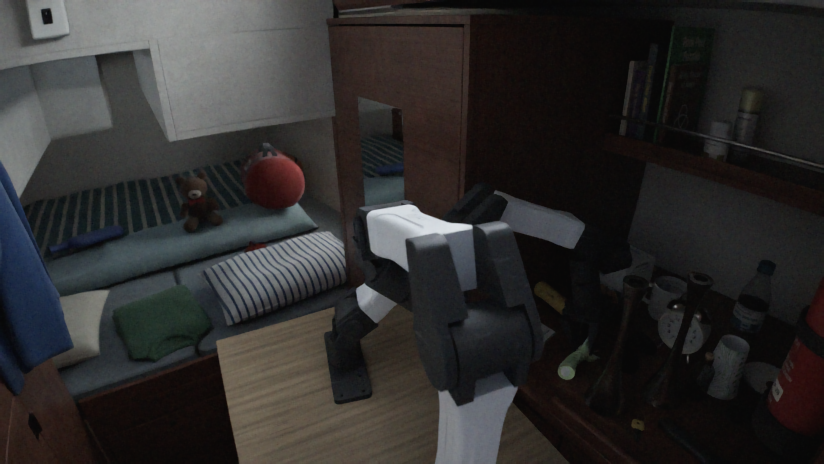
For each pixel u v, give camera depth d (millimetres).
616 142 1042
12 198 800
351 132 1240
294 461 681
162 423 1412
